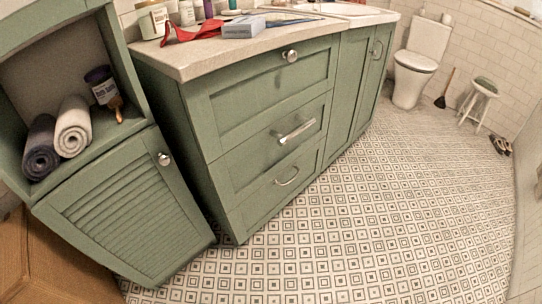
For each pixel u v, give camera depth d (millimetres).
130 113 473
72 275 485
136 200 515
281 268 882
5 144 256
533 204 777
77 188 365
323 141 931
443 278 773
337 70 714
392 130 1517
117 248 523
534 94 1064
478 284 713
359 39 715
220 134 494
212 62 349
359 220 1027
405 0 1528
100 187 415
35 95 380
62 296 380
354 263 879
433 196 1095
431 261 840
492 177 1161
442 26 1321
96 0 231
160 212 604
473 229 919
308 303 773
